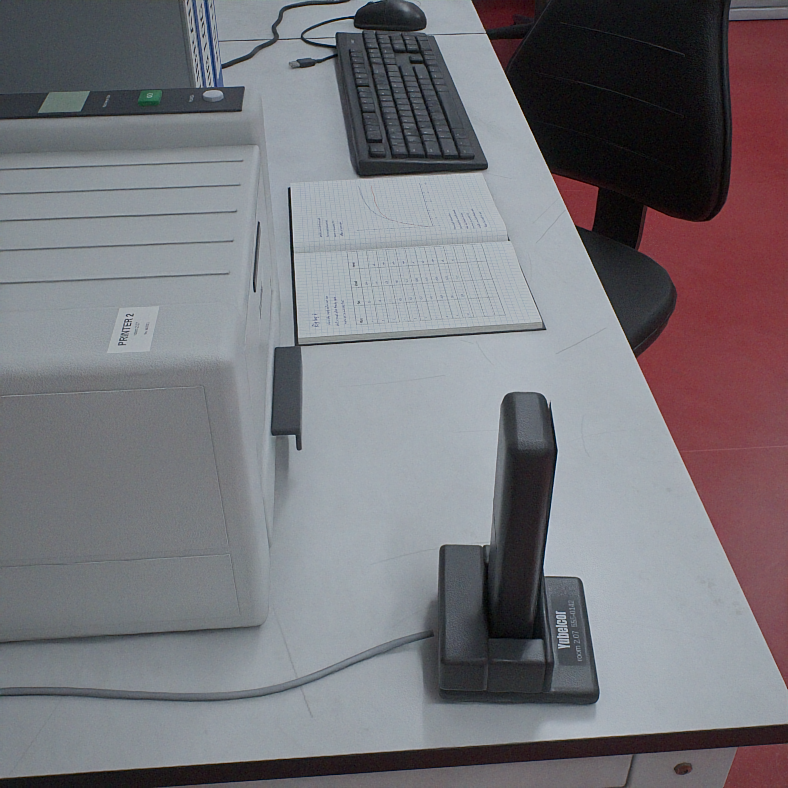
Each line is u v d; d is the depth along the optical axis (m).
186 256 0.588
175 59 0.800
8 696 0.553
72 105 0.709
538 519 0.484
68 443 0.485
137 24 0.780
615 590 0.612
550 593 0.593
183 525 0.525
